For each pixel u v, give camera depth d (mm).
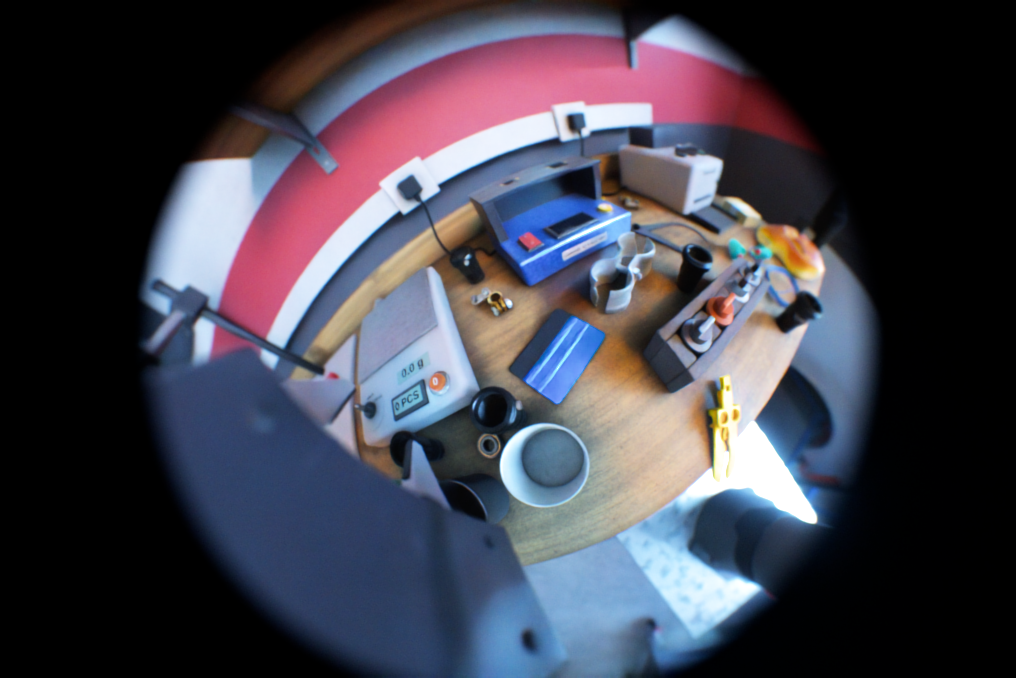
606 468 157
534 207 309
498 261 343
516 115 223
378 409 224
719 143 274
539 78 155
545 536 139
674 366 139
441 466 213
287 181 132
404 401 208
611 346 211
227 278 142
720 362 146
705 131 240
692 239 224
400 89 117
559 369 218
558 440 185
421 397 202
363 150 178
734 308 117
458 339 258
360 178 217
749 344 132
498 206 285
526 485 152
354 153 173
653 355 170
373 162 206
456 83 139
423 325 247
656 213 277
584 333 226
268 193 121
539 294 278
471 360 268
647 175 254
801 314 72
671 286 210
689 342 125
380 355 258
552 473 170
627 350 202
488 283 324
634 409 172
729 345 147
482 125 227
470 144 231
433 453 202
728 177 388
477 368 259
